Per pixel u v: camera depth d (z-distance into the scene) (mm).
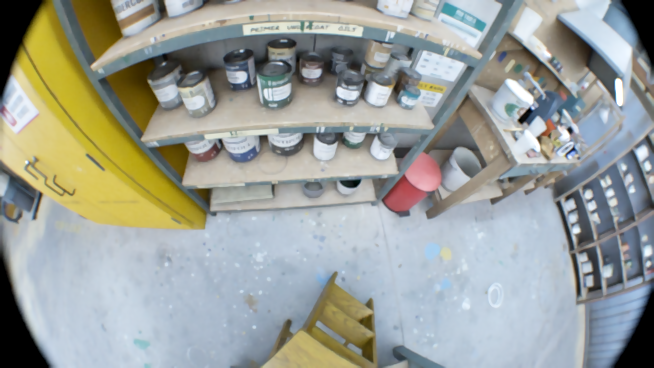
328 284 977
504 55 717
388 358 915
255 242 1204
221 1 344
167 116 557
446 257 1308
